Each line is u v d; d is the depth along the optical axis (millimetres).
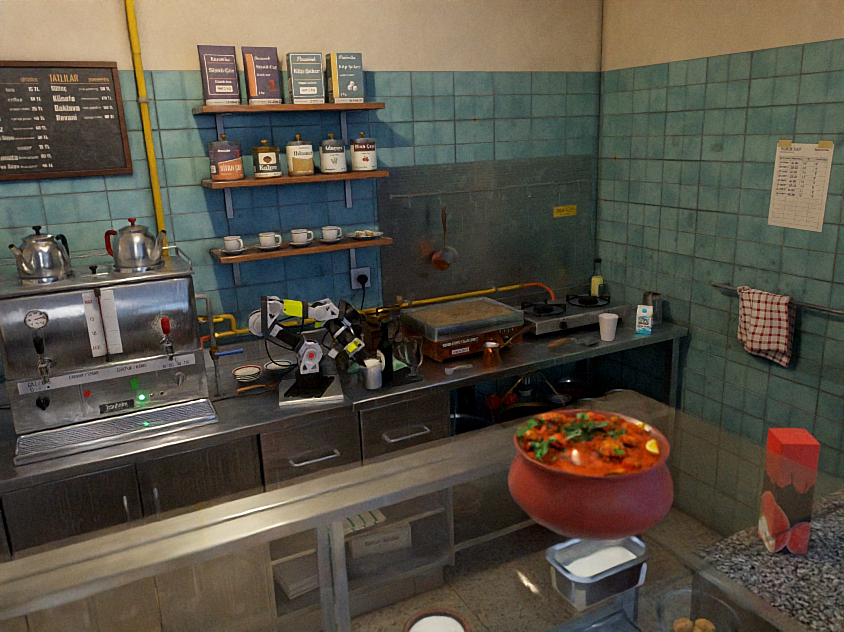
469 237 3047
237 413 2180
